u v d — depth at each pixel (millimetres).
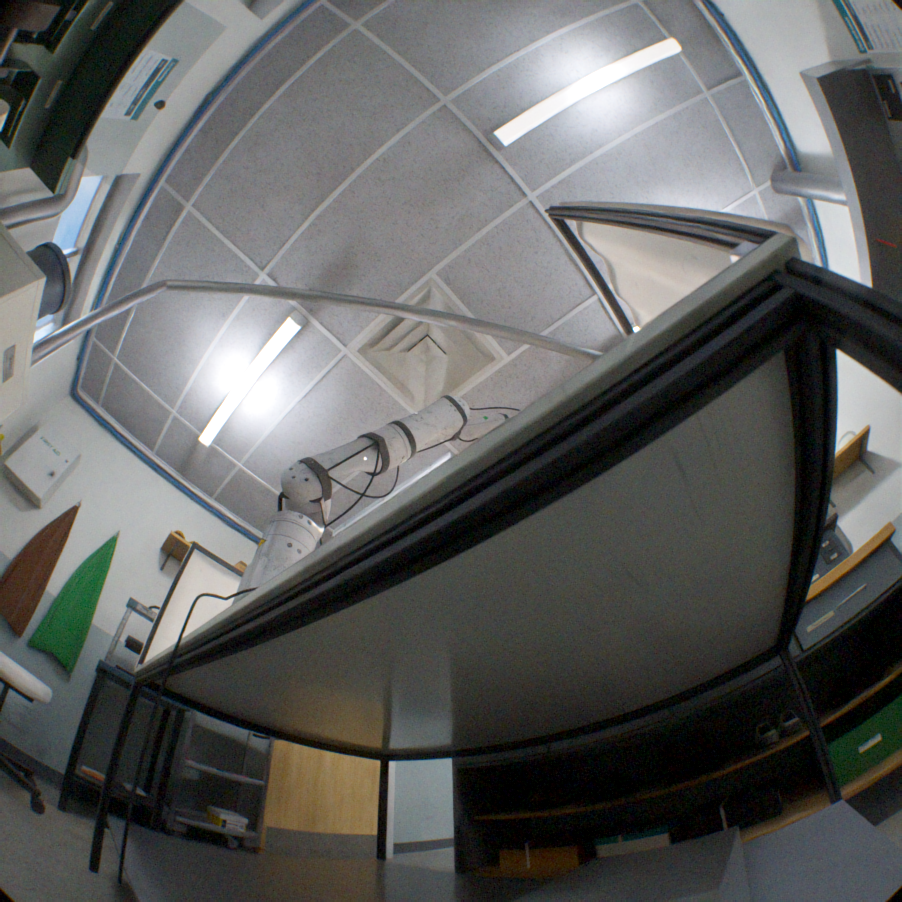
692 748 862
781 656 646
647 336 193
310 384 1978
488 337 1842
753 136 1034
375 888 513
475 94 1107
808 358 159
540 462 209
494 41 928
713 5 527
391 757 1278
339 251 1551
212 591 1264
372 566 261
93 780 610
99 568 1488
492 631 397
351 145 1240
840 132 424
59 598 1166
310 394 2021
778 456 246
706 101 978
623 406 189
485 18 846
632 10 718
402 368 1951
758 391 208
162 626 995
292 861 638
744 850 303
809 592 752
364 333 1812
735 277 163
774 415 220
